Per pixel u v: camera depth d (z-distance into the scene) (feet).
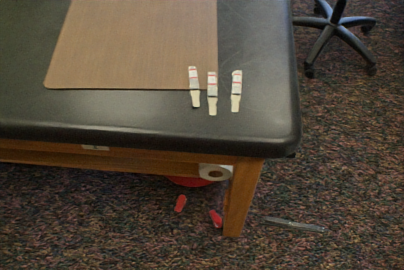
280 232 4.675
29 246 4.573
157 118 2.629
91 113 2.655
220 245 4.587
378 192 4.972
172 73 2.842
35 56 2.971
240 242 4.607
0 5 3.350
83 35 3.087
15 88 2.785
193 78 2.775
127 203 4.897
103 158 4.046
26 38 3.092
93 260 4.483
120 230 4.693
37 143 3.042
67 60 2.926
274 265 4.449
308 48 6.504
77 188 5.017
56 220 4.764
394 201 4.898
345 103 5.821
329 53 6.437
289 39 3.094
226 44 3.034
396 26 6.851
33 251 4.538
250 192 3.431
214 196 4.952
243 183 3.280
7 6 3.340
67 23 3.175
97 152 3.082
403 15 7.034
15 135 2.671
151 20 3.187
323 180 5.077
